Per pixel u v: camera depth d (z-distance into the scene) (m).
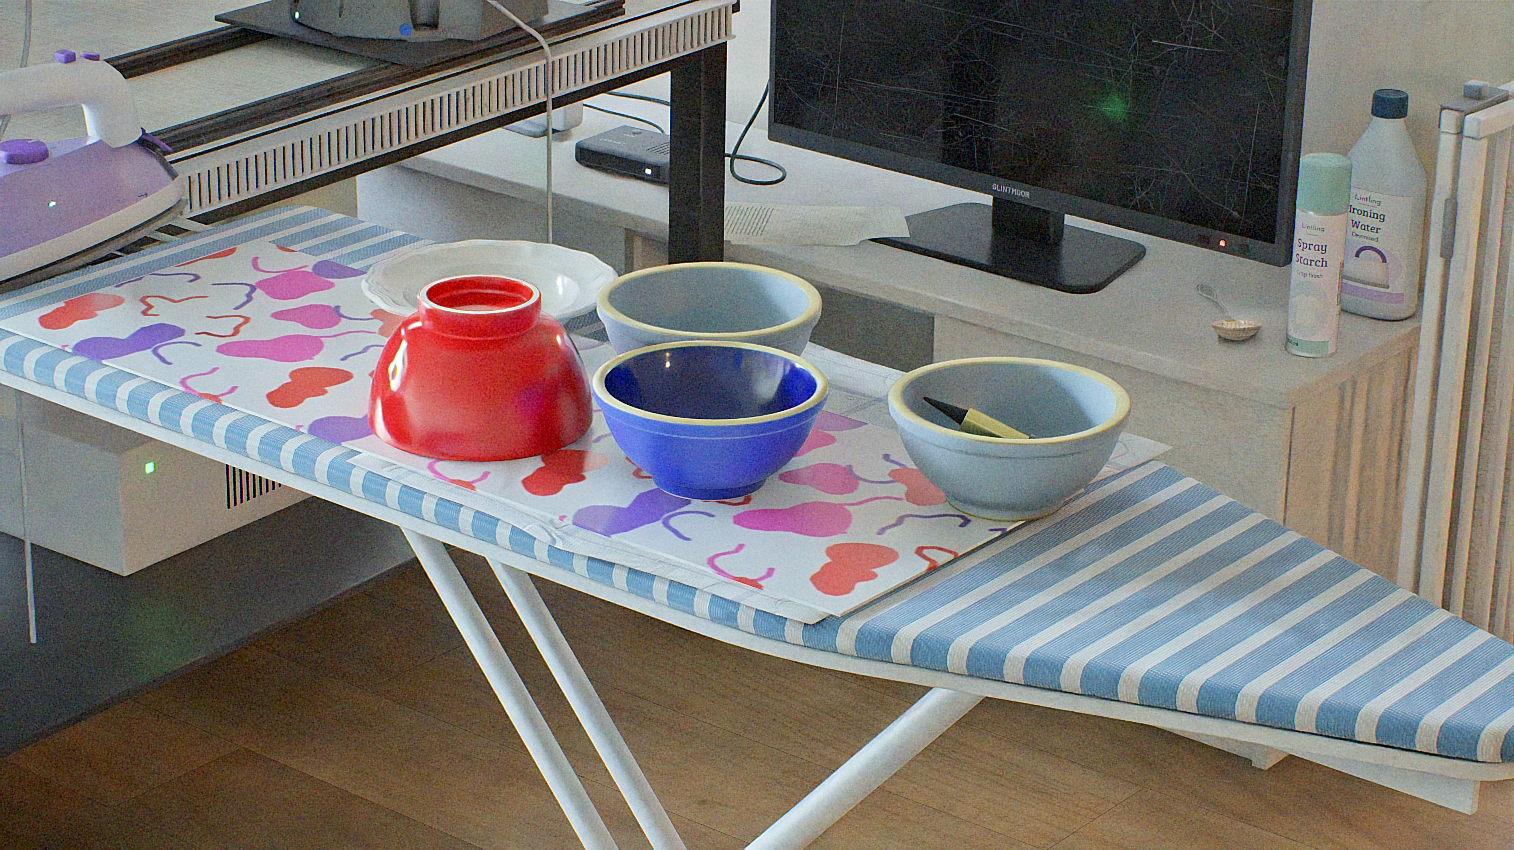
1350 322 3.845
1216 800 3.765
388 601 4.212
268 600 3.638
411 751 3.838
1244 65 3.782
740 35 4.505
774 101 4.219
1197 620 2.034
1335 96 3.967
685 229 3.970
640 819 2.455
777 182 4.280
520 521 2.150
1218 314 3.862
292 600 3.639
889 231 4.079
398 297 2.446
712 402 2.250
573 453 2.252
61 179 2.622
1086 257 4.008
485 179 4.305
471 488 2.196
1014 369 2.231
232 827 3.665
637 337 2.280
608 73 3.685
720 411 2.248
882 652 2.015
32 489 3.739
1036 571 2.096
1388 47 3.906
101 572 3.698
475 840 3.648
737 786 3.774
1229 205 3.844
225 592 3.655
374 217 4.469
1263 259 3.837
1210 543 2.141
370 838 3.648
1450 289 3.534
